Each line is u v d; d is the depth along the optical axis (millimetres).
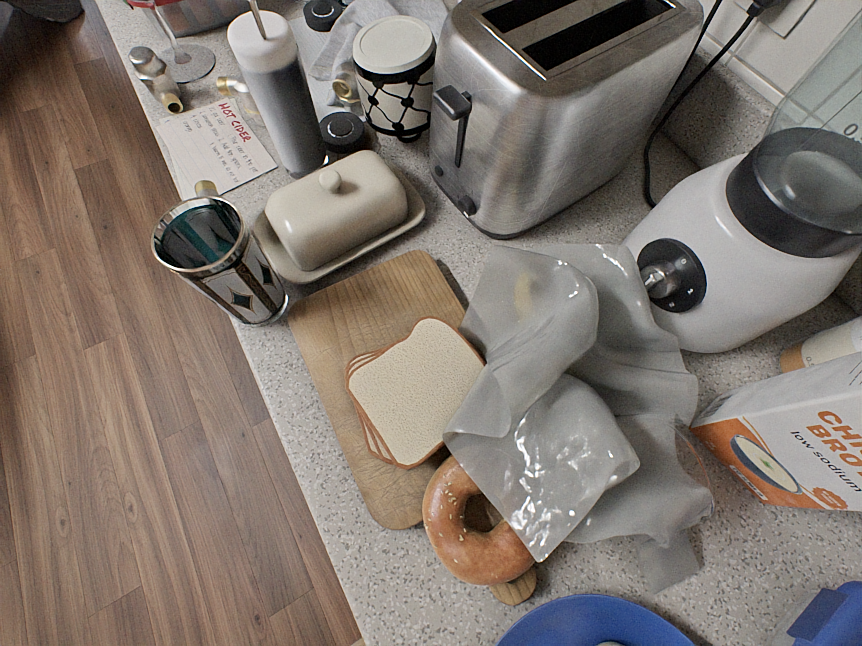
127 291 1437
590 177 462
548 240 489
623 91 354
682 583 352
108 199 1591
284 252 463
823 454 292
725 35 467
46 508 1162
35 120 1739
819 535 371
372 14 620
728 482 386
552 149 363
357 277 441
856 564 363
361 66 425
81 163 1657
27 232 1520
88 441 1235
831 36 394
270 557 1129
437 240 484
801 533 371
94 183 1620
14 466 1203
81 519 1153
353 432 376
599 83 329
